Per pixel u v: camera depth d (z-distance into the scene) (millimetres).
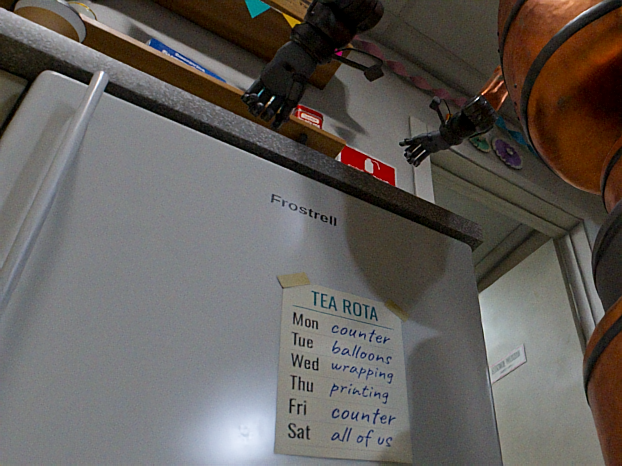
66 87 616
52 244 519
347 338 686
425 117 2307
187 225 624
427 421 700
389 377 697
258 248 671
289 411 585
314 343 651
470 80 2624
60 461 437
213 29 1710
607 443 555
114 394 487
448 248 923
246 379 573
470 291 900
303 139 1527
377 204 885
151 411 499
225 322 592
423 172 2056
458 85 2629
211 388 545
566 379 2428
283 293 659
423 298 817
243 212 685
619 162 758
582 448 2248
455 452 703
